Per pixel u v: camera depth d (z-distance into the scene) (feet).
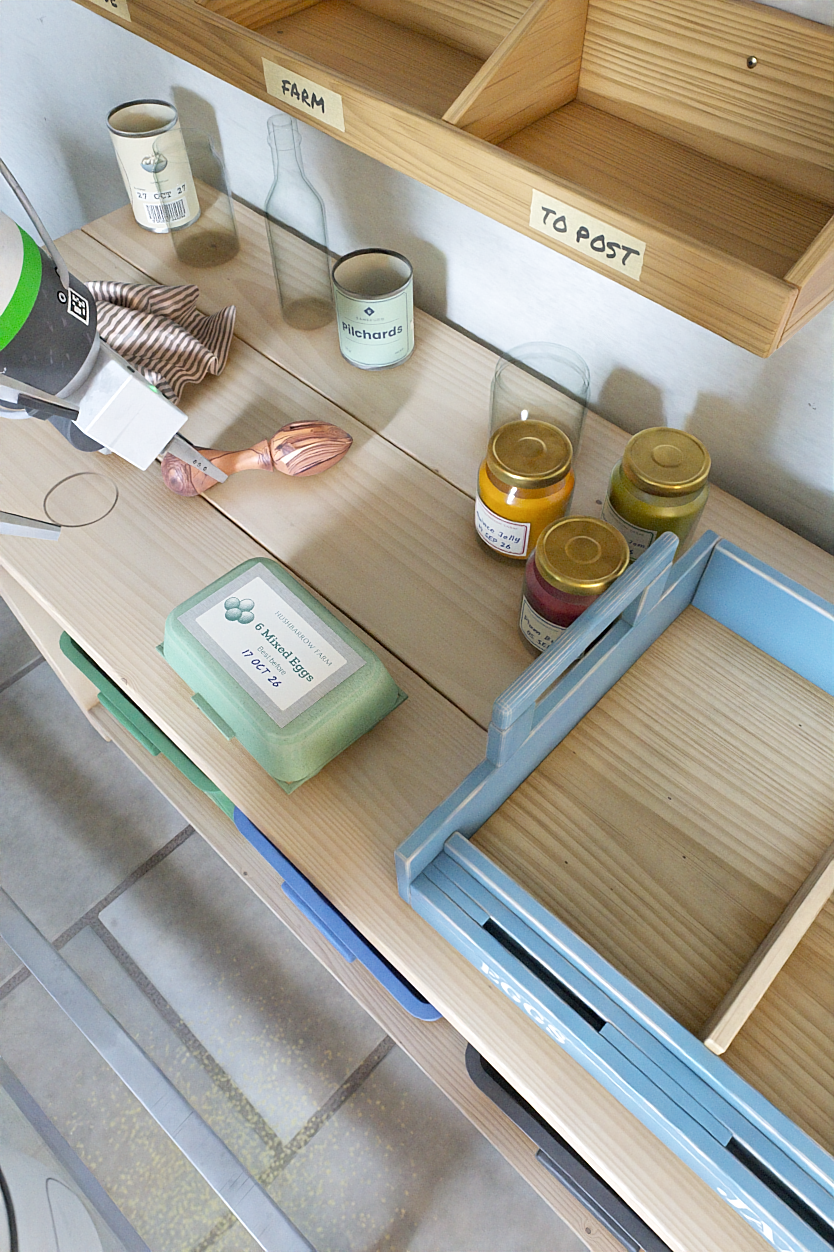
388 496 2.514
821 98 1.703
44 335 1.757
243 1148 3.817
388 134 1.919
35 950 3.847
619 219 1.632
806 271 1.505
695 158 1.923
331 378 2.801
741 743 2.015
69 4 3.453
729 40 1.757
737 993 1.559
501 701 1.556
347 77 1.939
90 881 4.488
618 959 1.749
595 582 1.924
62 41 3.661
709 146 1.918
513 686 1.574
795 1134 1.446
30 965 3.812
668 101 1.922
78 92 3.827
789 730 2.032
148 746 3.649
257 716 1.846
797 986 1.717
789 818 1.912
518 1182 3.737
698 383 2.403
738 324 1.589
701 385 2.400
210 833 4.219
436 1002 1.764
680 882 1.835
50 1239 0.914
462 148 1.794
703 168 1.900
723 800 1.937
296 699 1.864
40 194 4.814
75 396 1.943
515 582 2.338
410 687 2.160
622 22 1.887
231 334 2.843
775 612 2.042
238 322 2.966
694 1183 1.574
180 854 4.565
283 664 1.913
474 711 2.121
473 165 1.802
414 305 3.081
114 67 3.501
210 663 1.918
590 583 1.922
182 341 2.705
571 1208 3.359
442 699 2.140
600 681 1.970
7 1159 0.935
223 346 2.841
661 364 2.455
